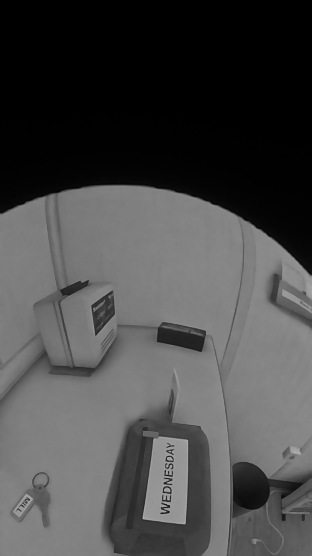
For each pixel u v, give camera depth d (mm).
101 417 349
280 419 695
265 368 558
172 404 302
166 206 239
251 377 609
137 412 351
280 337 448
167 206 238
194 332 460
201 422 329
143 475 244
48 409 372
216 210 175
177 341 486
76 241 395
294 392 571
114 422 340
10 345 409
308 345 407
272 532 916
